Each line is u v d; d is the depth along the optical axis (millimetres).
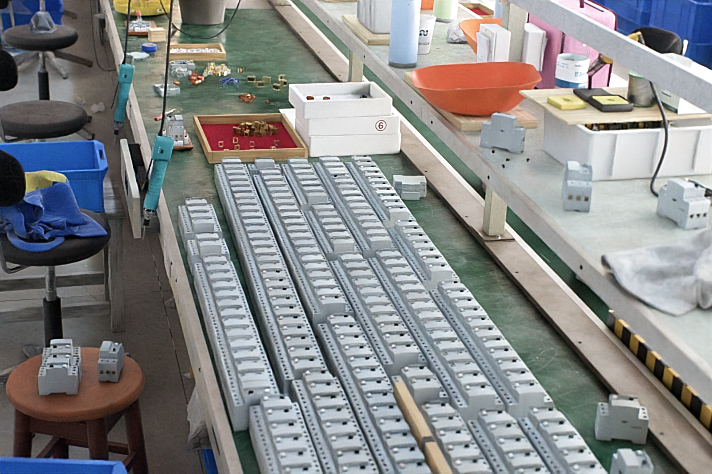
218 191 2946
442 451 1816
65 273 4026
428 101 2562
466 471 1738
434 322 2187
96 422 2527
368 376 1988
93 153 3903
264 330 2226
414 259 2508
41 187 3320
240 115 3482
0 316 3743
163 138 2791
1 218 3276
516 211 2048
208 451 2971
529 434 1883
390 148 3303
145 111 3584
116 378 2608
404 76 2720
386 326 2179
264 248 2474
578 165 1990
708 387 1465
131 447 2753
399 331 2151
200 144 3313
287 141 3352
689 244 1770
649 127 2228
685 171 2173
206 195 2942
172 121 3256
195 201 2710
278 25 4770
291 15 4902
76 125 4338
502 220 2730
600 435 1960
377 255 2493
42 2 6736
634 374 2154
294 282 2424
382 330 2151
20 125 4257
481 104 2372
